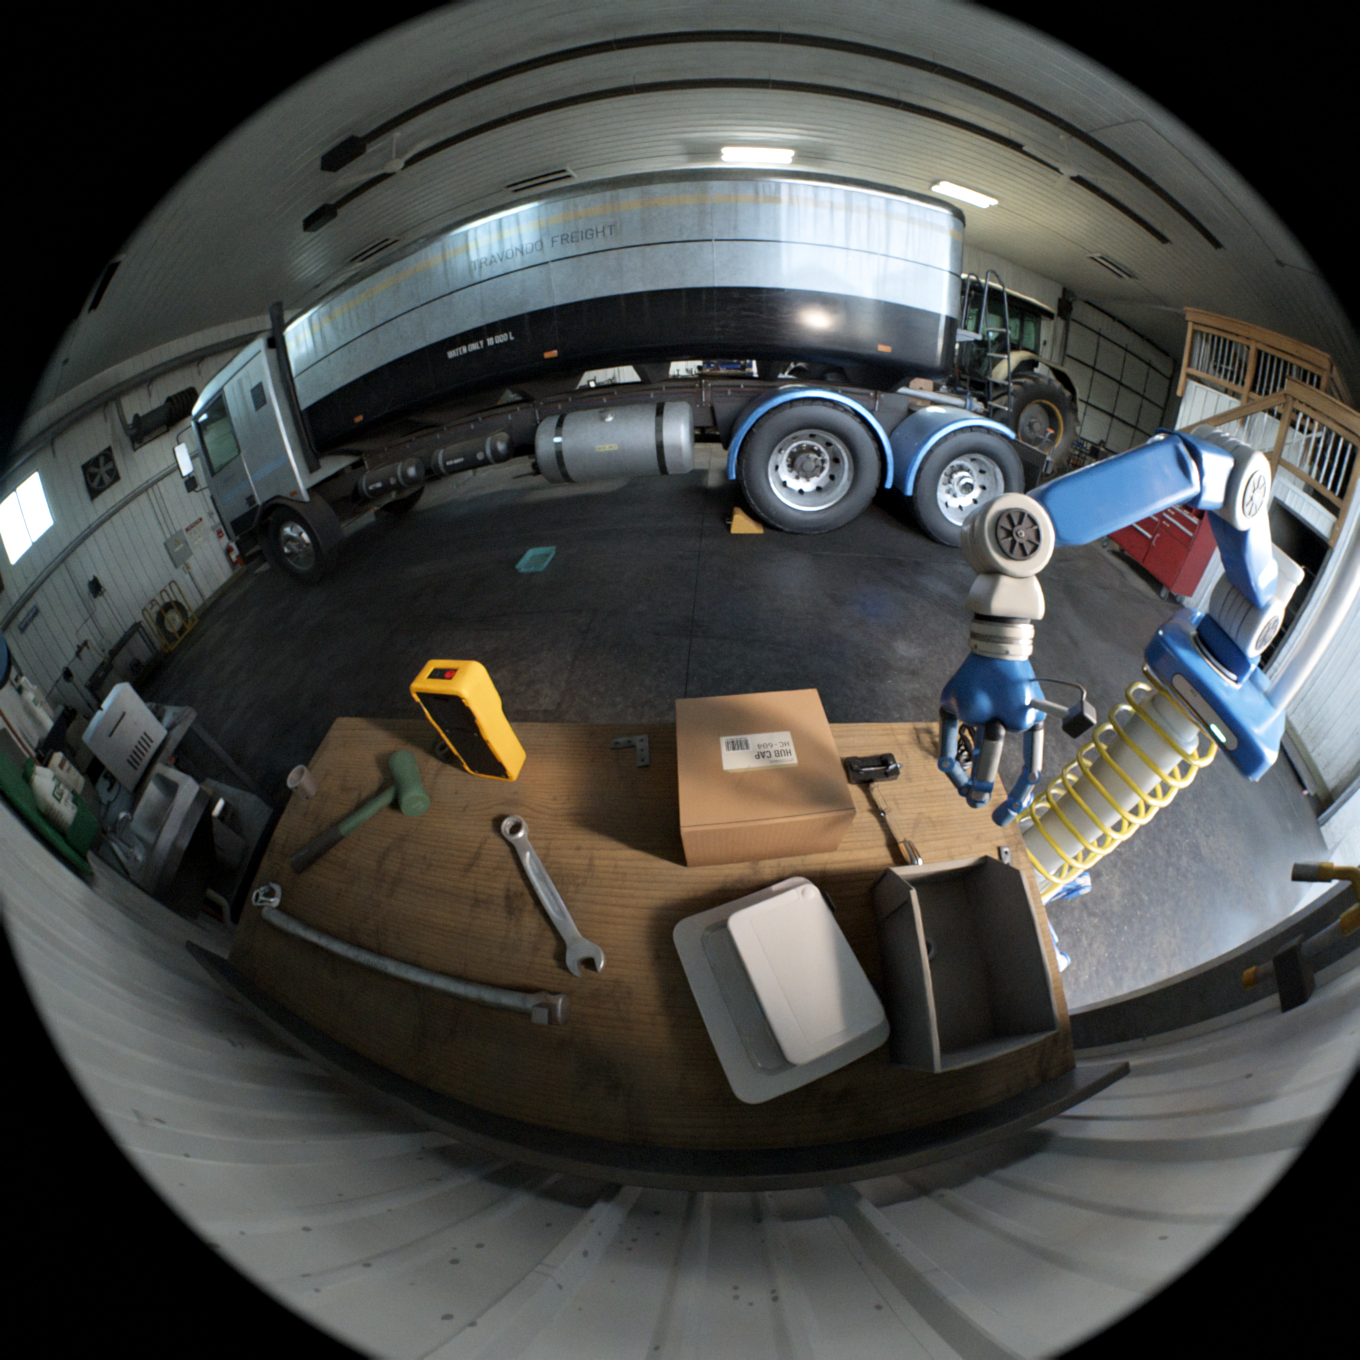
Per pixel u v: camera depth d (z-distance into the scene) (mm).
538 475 5040
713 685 1981
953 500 3036
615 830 553
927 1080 300
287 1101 130
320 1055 210
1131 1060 254
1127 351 5401
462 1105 264
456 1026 347
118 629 1883
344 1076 204
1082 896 1110
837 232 1466
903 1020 322
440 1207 107
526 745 660
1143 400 6319
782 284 1797
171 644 3159
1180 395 2278
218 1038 121
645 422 2607
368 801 569
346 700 1988
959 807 553
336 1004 324
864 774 596
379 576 3213
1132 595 2808
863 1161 200
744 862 517
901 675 2002
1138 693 1856
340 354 1725
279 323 1294
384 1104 197
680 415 2594
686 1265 102
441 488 5440
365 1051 290
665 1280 84
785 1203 205
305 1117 125
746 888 493
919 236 1373
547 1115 285
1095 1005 446
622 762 635
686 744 519
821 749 507
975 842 510
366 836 522
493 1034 348
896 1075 312
